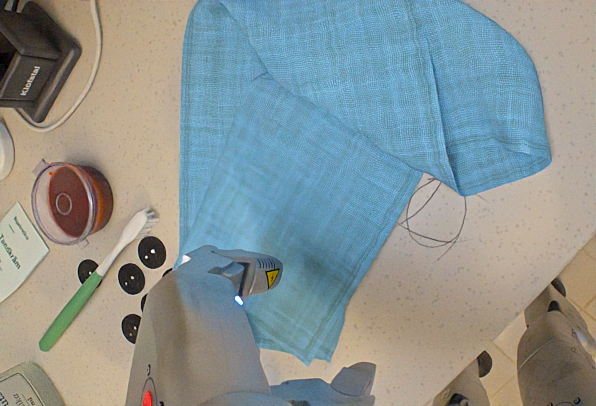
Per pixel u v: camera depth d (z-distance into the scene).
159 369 0.173
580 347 0.579
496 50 0.261
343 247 0.317
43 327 0.426
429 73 0.278
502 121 0.264
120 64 0.368
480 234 0.296
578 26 0.264
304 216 0.328
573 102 0.270
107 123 0.377
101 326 0.402
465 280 0.301
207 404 0.148
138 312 0.386
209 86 0.343
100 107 0.378
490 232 0.294
